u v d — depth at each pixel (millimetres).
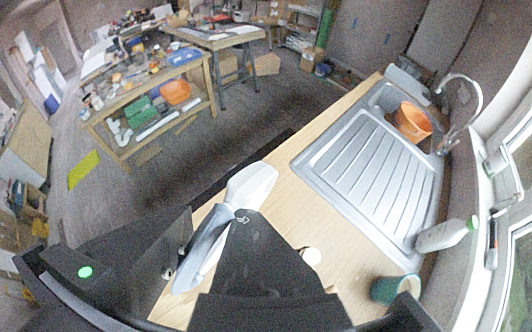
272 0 2574
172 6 3552
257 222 86
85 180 1246
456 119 633
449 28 774
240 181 96
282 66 2521
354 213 386
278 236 73
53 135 1537
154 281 52
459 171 432
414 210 397
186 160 1485
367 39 2054
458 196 370
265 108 1915
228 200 91
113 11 3087
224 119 1785
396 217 386
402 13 1362
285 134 636
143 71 1049
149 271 51
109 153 1051
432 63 1196
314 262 209
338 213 388
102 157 1420
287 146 488
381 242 344
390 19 1562
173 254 73
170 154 1508
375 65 2245
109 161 1404
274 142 612
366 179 449
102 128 1648
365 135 545
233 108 1886
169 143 1576
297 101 2029
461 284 157
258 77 2280
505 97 219
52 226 873
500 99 249
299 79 2329
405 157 508
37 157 919
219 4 3542
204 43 1261
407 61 985
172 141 1591
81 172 1283
